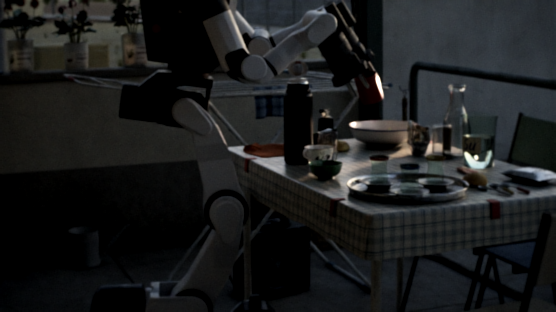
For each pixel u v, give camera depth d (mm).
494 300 4089
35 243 4829
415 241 2489
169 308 3120
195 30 2966
